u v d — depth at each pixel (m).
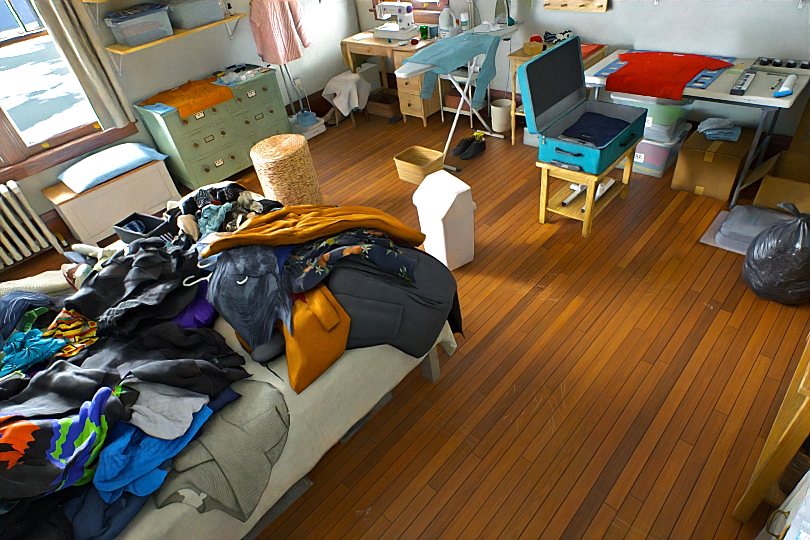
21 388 1.707
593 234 3.108
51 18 3.375
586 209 2.971
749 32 3.050
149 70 4.016
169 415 1.526
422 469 2.035
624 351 2.363
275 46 4.351
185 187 4.479
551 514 1.826
